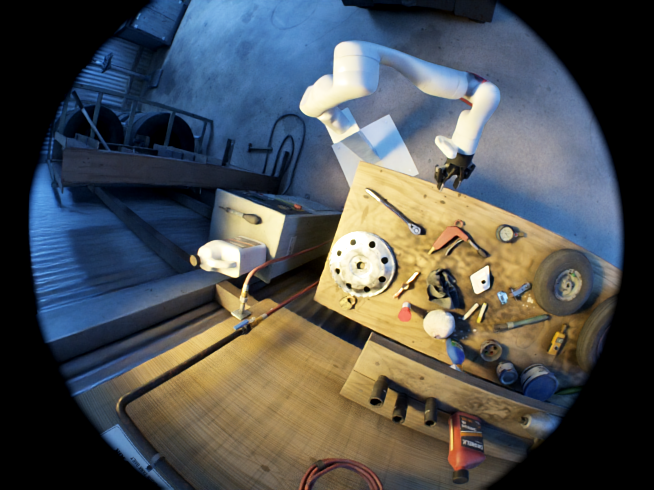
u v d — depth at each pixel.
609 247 1.013
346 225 0.953
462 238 0.755
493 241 0.726
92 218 1.267
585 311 0.577
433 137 1.502
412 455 0.430
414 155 1.579
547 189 1.211
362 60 0.348
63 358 0.393
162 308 0.737
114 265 0.926
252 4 1.938
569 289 0.580
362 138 1.142
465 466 0.304
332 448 0.423
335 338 0.846
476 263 0.761
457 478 0.282
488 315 0.759
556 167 1.155
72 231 1.013
